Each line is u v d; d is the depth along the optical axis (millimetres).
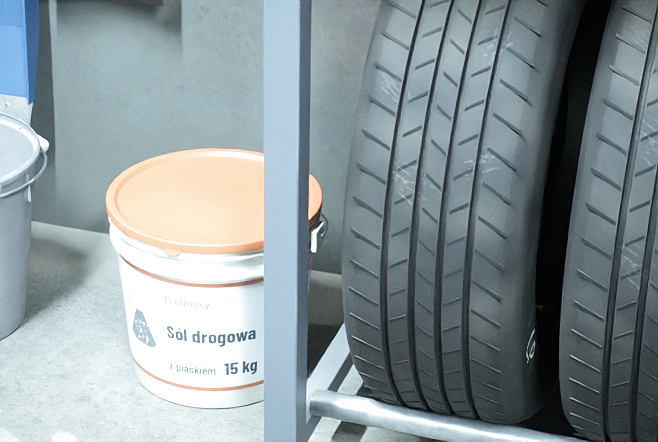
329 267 2623
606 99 1752
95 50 2583
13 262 2394
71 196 2711
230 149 2402
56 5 2570
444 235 1810
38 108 2659
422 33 1813
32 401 2307
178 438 2239
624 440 1941
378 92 1810
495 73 1792
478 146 1779
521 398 1950
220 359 2255
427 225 1804
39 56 2617
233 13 2486
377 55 1824
